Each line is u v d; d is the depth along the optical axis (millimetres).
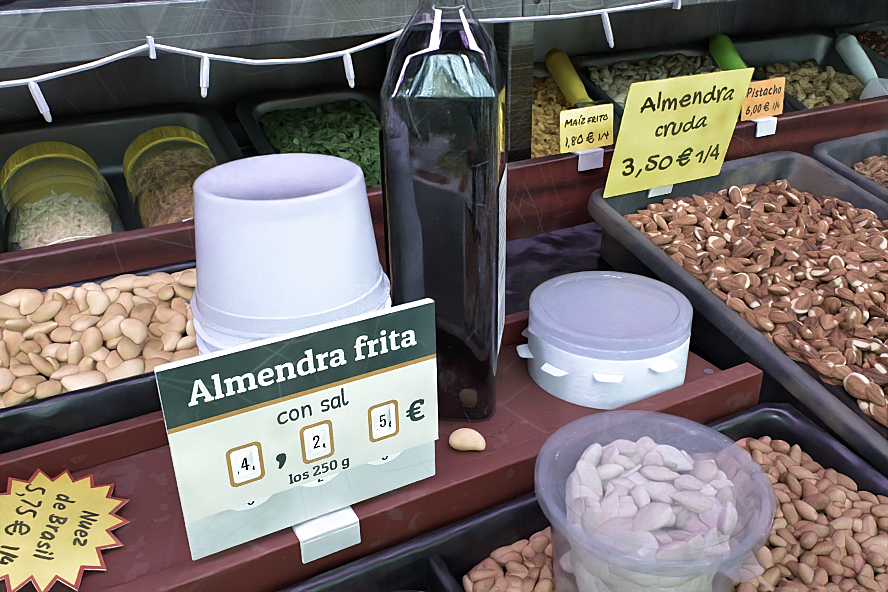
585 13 769
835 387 592
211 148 899
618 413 542
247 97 940
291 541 438
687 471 446
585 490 419
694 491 421
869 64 1220
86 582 438
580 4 771
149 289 611
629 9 793
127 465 530
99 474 522
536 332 601
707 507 413
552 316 628
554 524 495
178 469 391
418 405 448
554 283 768
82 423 526
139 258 645
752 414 556
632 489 421
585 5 774
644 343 587
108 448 528
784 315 646
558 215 836
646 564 388
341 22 667
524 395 597
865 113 1013
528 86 804
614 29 1184
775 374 612
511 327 658
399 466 464
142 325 553
